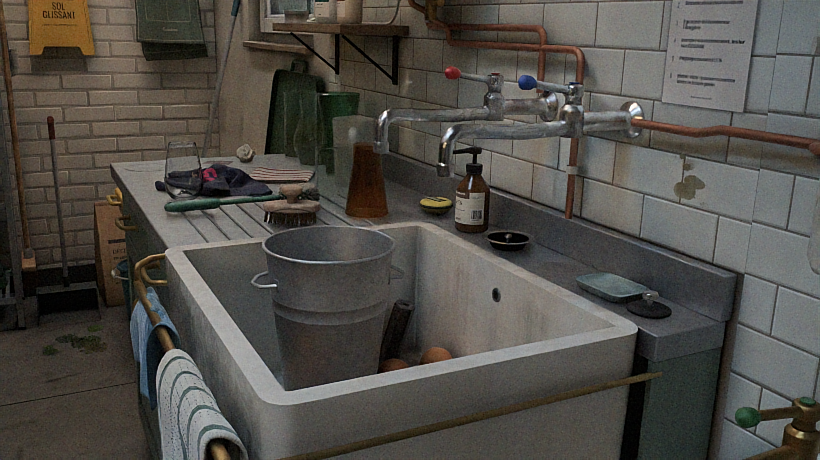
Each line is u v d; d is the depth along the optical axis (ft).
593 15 4.225
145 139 12.217
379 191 6.178
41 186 11.691
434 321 5.024
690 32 3.622
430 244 4.991
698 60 3.595
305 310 4.093
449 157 3.547
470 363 3.021
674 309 3.701
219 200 5.289
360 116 7.260
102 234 11.450
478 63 5.321
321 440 2.759
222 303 4.609
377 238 4.584
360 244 4.668
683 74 3.684
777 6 3.208
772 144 3.293
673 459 3.639
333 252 4.713
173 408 3.149
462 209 4.958
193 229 4.918
